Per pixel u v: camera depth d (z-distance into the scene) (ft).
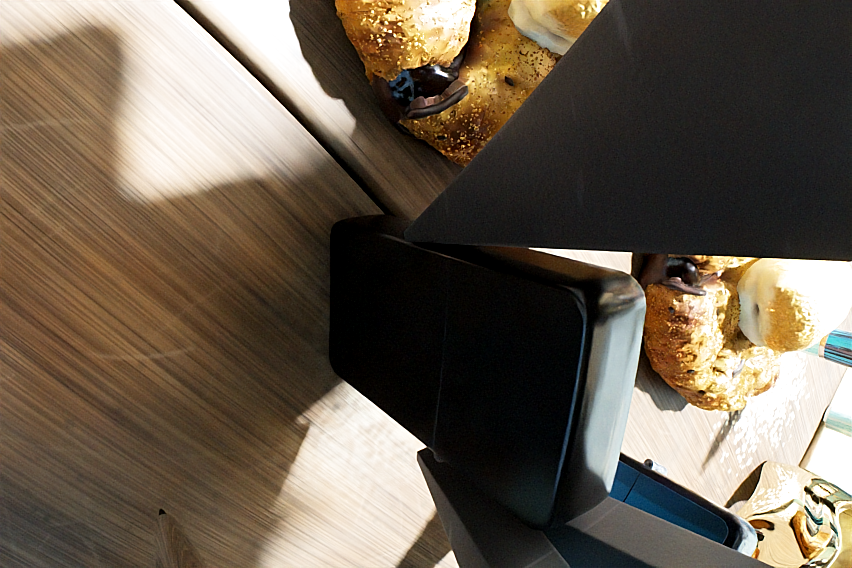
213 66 0.303
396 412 0.252
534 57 0.261
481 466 0.187
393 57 0.270
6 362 0.302
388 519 0.357
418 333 0.235
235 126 0.308
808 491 0.393
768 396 0.453
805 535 0.366
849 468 0.559
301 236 0.320
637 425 0.401
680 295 0.334
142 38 0.296
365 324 0.283
